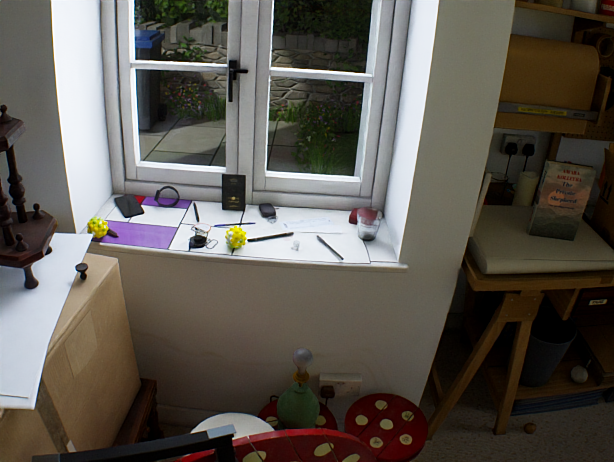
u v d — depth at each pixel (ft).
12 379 2.358
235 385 4.983
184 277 4.421
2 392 2.244
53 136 3.904
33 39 3.589
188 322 4.635
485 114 3.811
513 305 4.402
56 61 3.689
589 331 5.923
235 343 4.731
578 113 4.986
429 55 3.710
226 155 5.069
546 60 4.913
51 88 3.745
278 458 3.023
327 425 4.524
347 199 5.202
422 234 4.226
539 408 5.509
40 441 2.467
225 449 2.615
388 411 4.615
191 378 4.958
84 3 4.088
